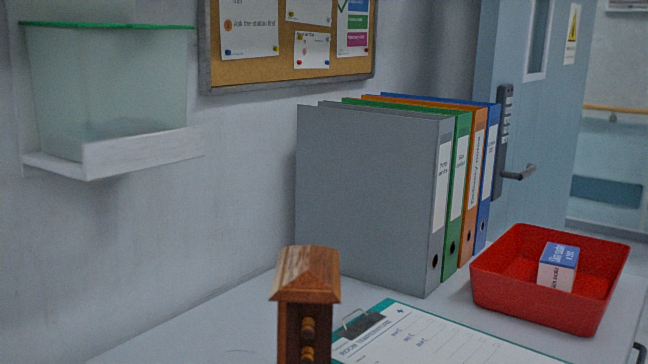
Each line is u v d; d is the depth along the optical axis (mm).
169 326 892
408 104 1137
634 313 981
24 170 692
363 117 1005
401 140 972
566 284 1036
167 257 920
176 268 941
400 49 1463
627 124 3848
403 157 977
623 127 3865
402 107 1128
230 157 1004
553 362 819
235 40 941
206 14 875
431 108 1094
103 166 632
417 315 943
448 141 977
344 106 1103
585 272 1134
